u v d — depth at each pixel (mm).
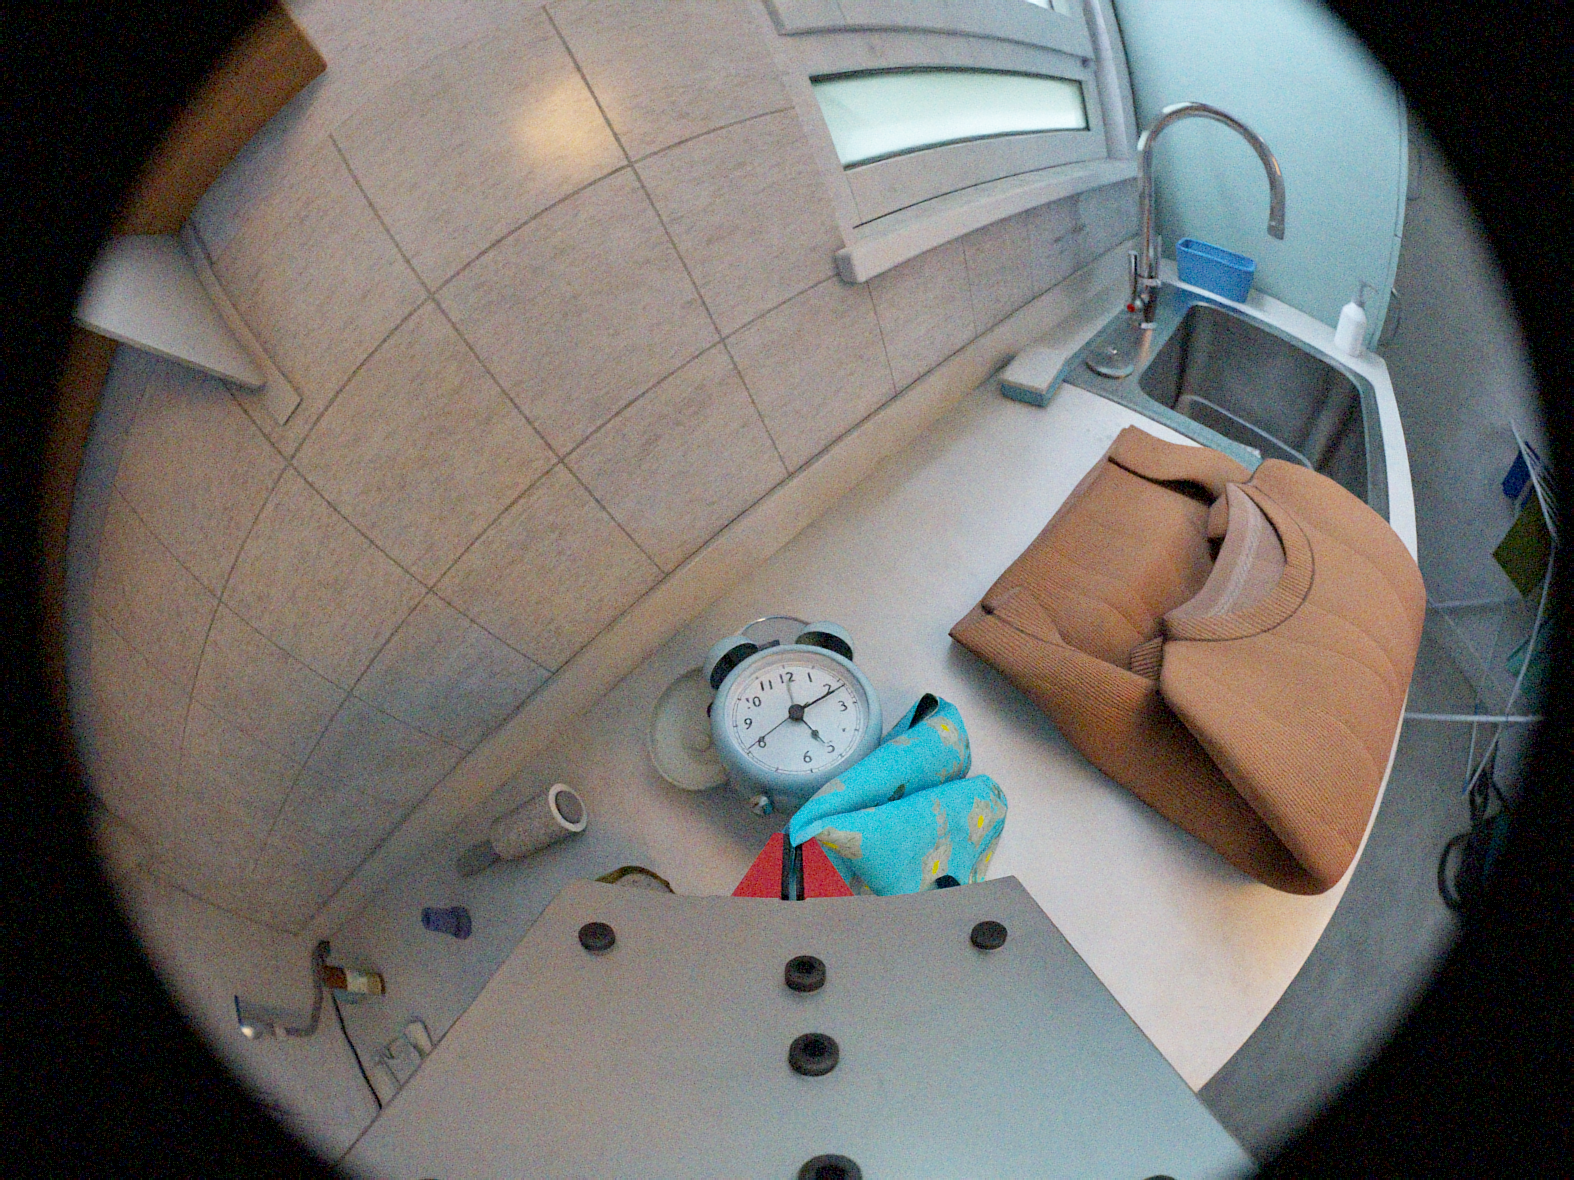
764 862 101
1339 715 95
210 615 115
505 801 366
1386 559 106
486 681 323
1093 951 152
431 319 174
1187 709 165
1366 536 125
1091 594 273
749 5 138
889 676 325
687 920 55
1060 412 422
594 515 316
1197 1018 80
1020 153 380
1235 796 139
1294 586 160
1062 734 249
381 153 90
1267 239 330
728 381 322
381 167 96
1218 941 109
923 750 201
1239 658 174
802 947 50
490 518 264
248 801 155
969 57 257
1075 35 241
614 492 317
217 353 63
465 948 257
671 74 157
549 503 288
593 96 145
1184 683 176
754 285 288
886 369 406
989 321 453
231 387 90
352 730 244
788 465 403
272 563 154
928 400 454
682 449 332
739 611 415
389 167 100
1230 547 220
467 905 292
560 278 211
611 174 187
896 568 382
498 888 300
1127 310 426
